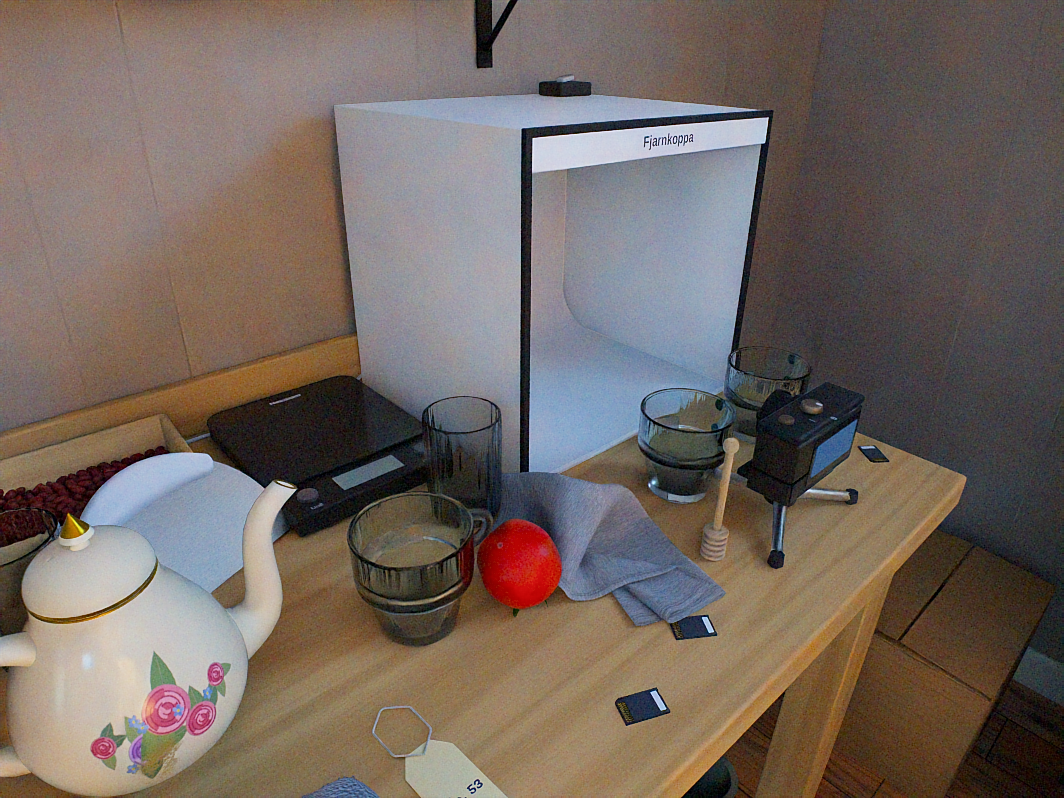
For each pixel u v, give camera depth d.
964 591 1.188
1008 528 1.312
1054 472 1.221
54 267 0.606
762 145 0.721
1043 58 1.052
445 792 0.385
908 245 1.302
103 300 0.643
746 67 1.178
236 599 0.519
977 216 1.197
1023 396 1.226
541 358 0.912
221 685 0.378
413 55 0.767
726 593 0.533
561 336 0.976
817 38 1.294
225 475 0.580
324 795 0.346
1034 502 1.262
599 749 0.412
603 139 0.559
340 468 0.637
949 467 1.367
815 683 0.793
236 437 0.674
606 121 0.559
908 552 0.609
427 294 0.673
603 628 0.500
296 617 0.504
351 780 0.359
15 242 0.579
